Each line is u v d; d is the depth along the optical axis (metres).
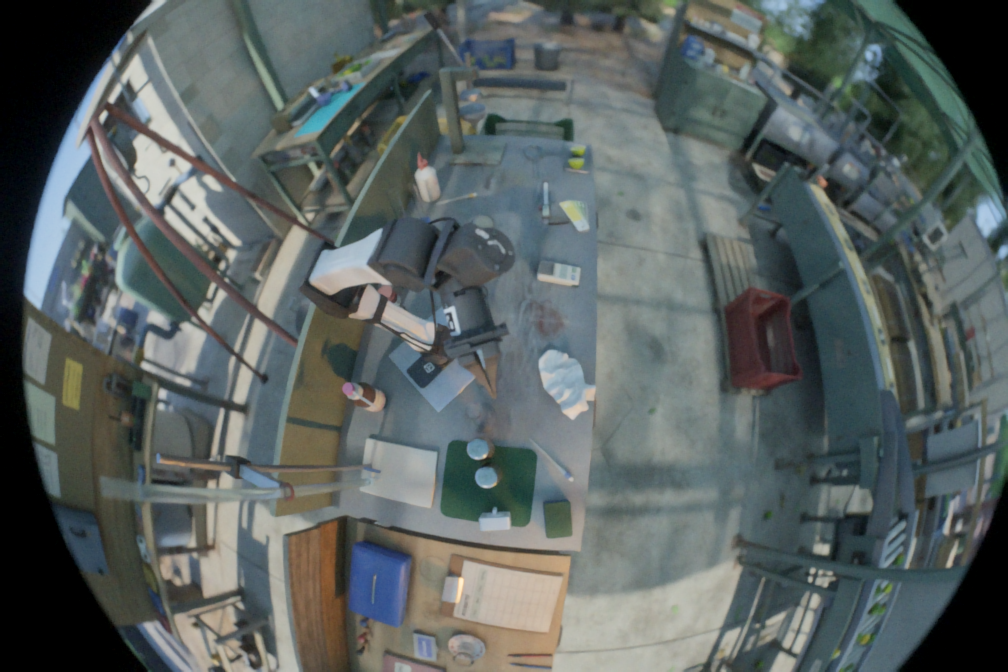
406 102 2.380
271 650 0.863
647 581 1.284
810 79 2.617
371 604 0.592
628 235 2.049
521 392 0.810
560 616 0.668
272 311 1.800
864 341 0.949
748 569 1.155
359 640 0.545
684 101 2.183
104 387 0.401
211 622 0.781
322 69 1.678
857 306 1.007
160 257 0.918
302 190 2.087
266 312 1.797
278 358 1.681
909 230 2.046
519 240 0.978
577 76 3.021
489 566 0.723
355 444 0.745
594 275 0.938
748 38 1.462
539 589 0.699
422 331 0.653
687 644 1.082
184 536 0.924
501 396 0.805
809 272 1.413
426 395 0.791
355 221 0.721
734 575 1.247
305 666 0.331
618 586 1.281
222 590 0.988
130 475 0.480
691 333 1.800
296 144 1.258
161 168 0.921
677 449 1.554
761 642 0.970
